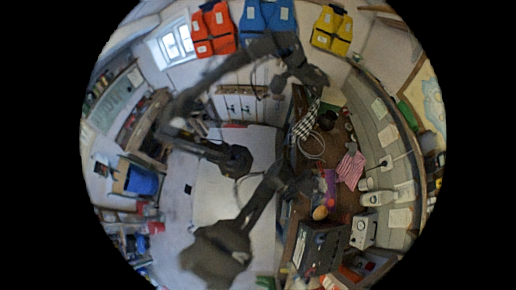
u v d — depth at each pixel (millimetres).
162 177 1092
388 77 252
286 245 310
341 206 386
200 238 89
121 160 435
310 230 250
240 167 494
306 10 309
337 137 613
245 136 638
